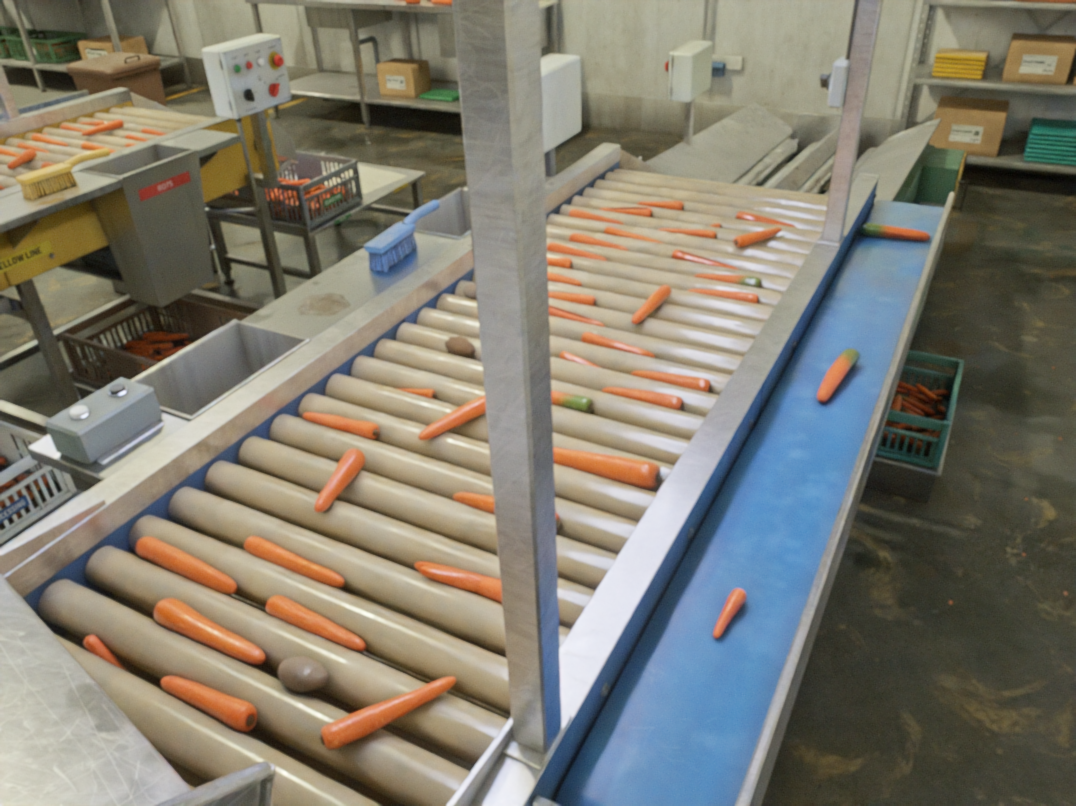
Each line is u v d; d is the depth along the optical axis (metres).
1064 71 4.413
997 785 1.827
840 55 5.194
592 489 1.311
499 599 1.122
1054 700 1.999
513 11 0.485
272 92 2.979
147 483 1.287
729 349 1.674
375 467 1.399
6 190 2.453
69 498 2.565
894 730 1.948
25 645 0.836
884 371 1.583
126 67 5.033
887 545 2.453
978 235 4.291
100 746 0.735
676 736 0.955
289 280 4.138
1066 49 4.363
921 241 2.077
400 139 6.100
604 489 1.305
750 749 0.938
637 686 1.013
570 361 1.630
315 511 1.268
